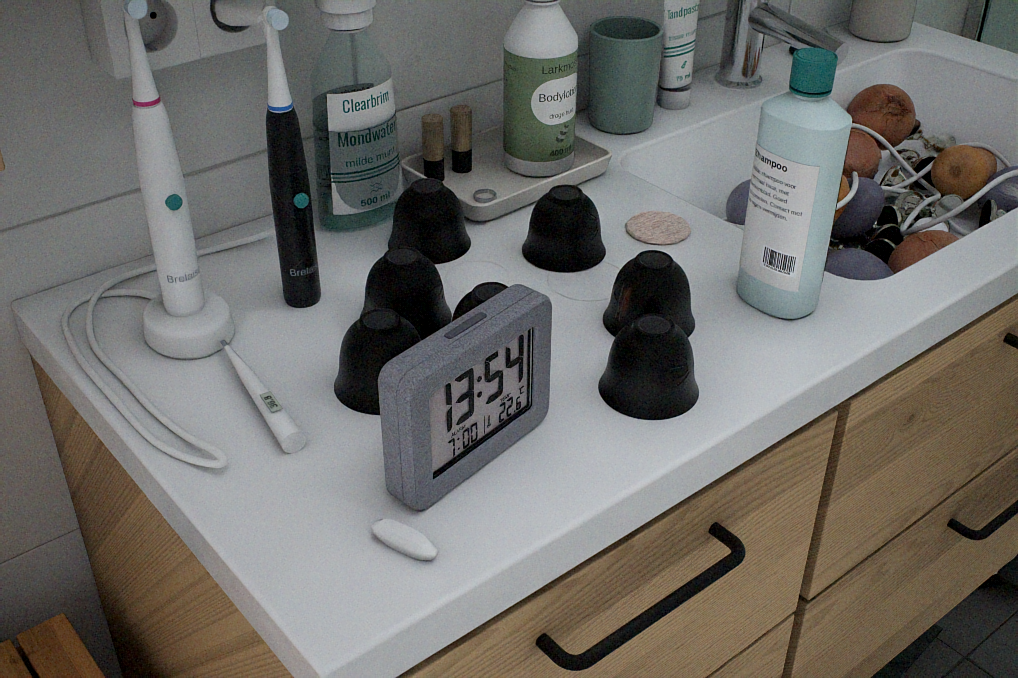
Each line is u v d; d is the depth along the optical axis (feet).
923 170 4.117
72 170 2.852
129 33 2.338
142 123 2.425
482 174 3.471
